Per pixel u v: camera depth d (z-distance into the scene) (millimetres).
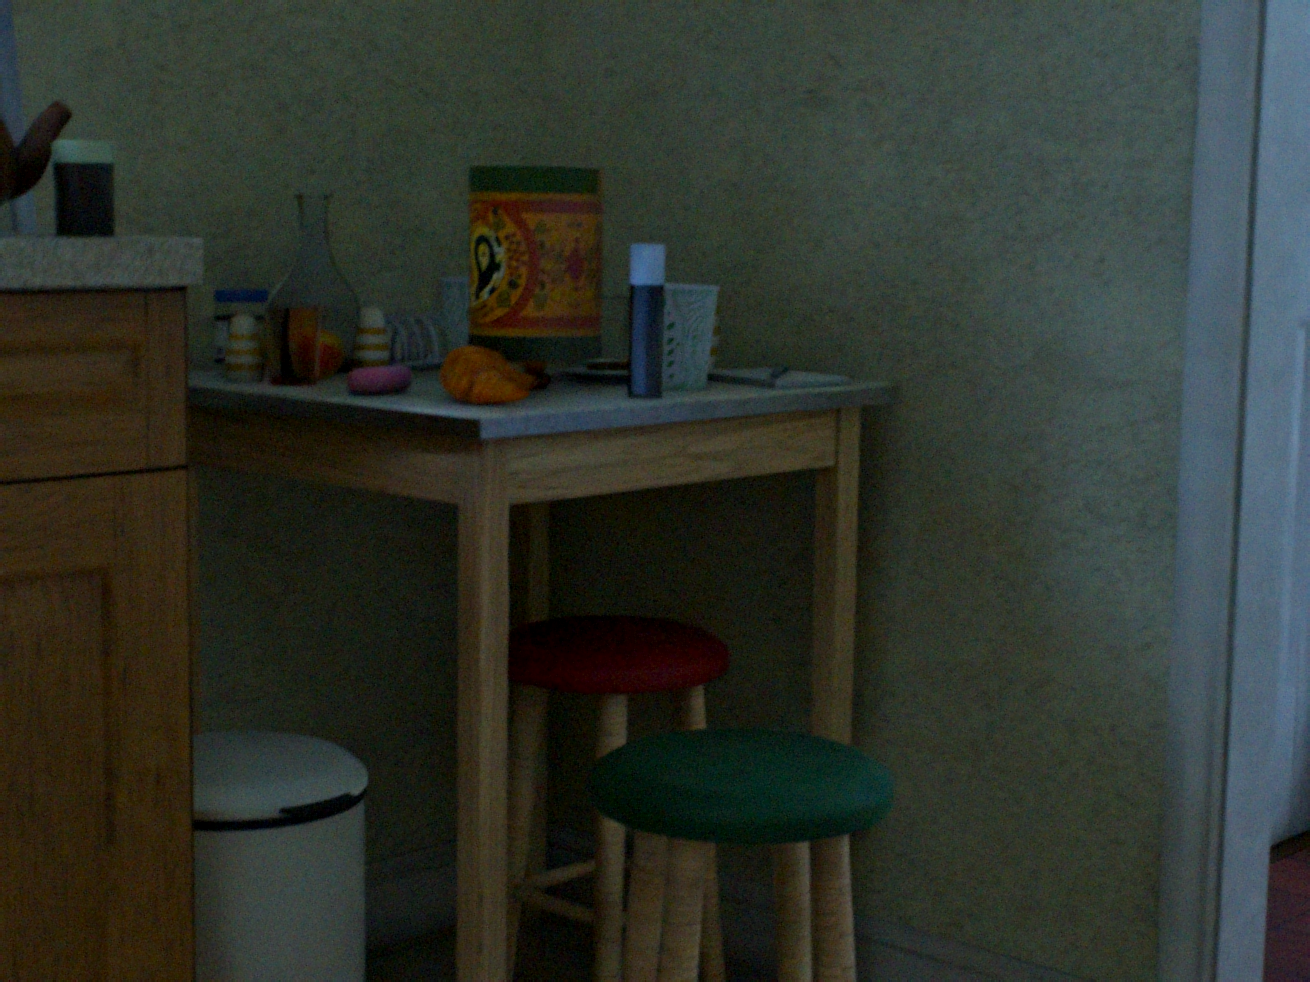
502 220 2177
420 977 2646
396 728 2753
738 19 2589
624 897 2825
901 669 2503
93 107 2343
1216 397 2187
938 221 2415
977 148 2371
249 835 1914
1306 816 3303
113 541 1740
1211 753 2226
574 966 2692
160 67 2400
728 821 1742
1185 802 2245
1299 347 3151
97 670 1750
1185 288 2213
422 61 2675
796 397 2295
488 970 2082
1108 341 2280
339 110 2588
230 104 2473
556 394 2207
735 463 2287
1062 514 2336
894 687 2513
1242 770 2248
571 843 2887
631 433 2164
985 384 2390
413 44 2661
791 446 2353
